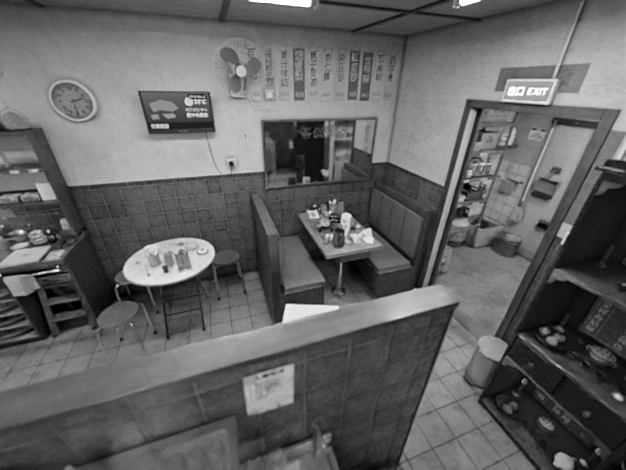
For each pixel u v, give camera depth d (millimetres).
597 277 1421
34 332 2523
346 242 2742
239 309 2956
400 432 1358
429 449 1849
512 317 2165
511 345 1788
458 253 4016
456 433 1936
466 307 3040
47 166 2217
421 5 1749
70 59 2096
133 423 721
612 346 1587
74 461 715
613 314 1561
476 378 2222
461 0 1321
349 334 828
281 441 1017
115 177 2559
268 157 2926
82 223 2619
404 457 1807
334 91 2844
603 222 1425
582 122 3091
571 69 1601
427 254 2996
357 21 2232
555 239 1810
